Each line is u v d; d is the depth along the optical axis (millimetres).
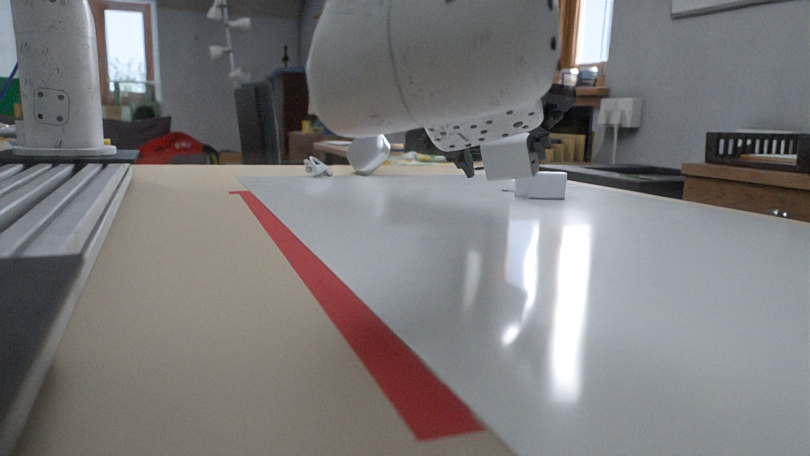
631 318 358
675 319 359
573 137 1850
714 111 1603
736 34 1531
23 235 349
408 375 272
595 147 2051
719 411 246
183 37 6075
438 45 306
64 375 264
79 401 241
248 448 211
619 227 660
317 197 826
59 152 790
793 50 1395
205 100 6261
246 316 345
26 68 783
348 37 323
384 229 610
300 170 1210
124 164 825
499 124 517
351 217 675
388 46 314
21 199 484
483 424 232
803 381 277
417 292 396
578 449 215
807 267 499
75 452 206
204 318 340
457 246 540
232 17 6198
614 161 1899
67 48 786
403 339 313
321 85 332
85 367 272
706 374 282
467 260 489
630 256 521
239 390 254
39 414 230
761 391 266
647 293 411
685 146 1697
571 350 305
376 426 228
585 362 291
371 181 1043
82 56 802
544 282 430
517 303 379
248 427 225
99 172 747
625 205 831
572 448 215
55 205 454
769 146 1249
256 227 607
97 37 6974
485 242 561
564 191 870
